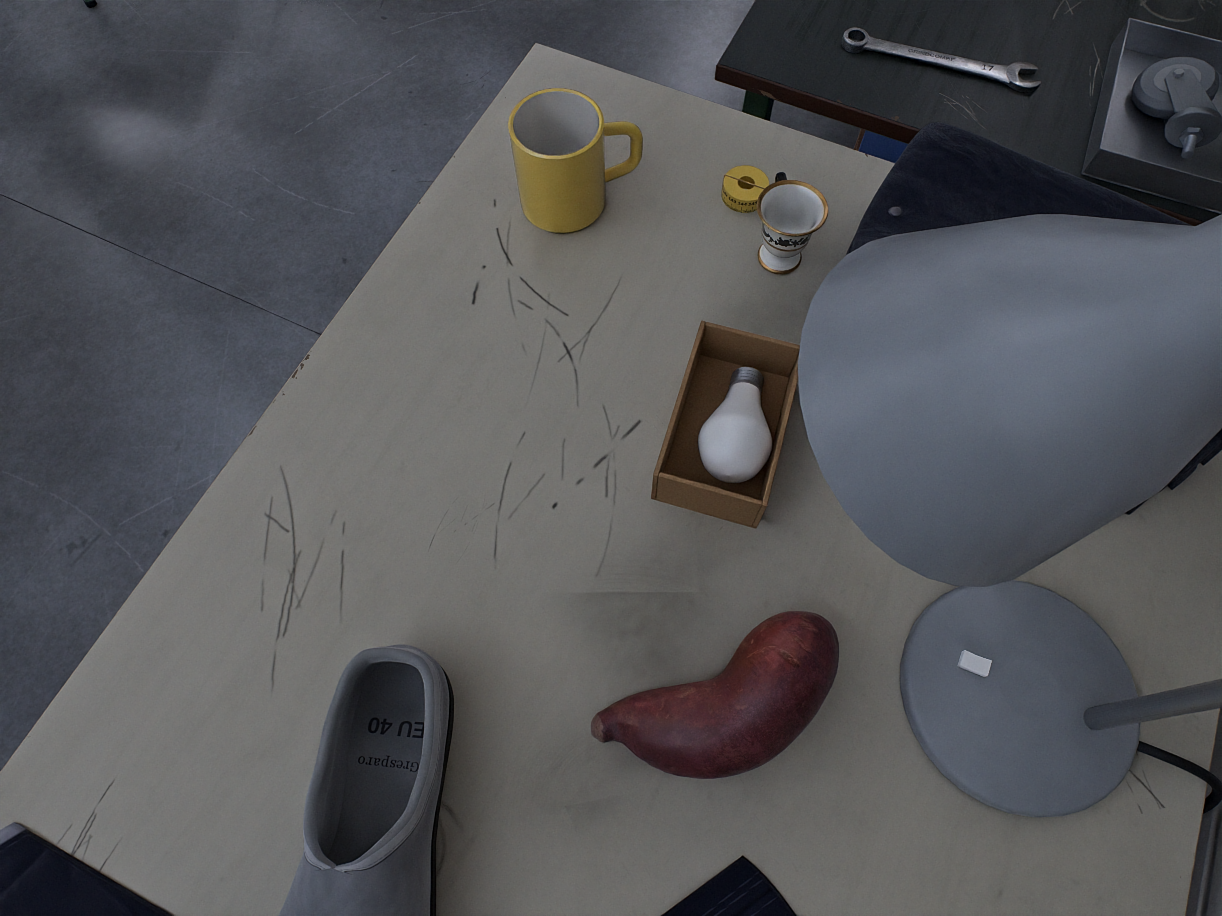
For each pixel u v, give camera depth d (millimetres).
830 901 516
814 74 874
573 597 599
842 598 597
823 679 502
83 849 533
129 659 583
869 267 292
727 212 747
